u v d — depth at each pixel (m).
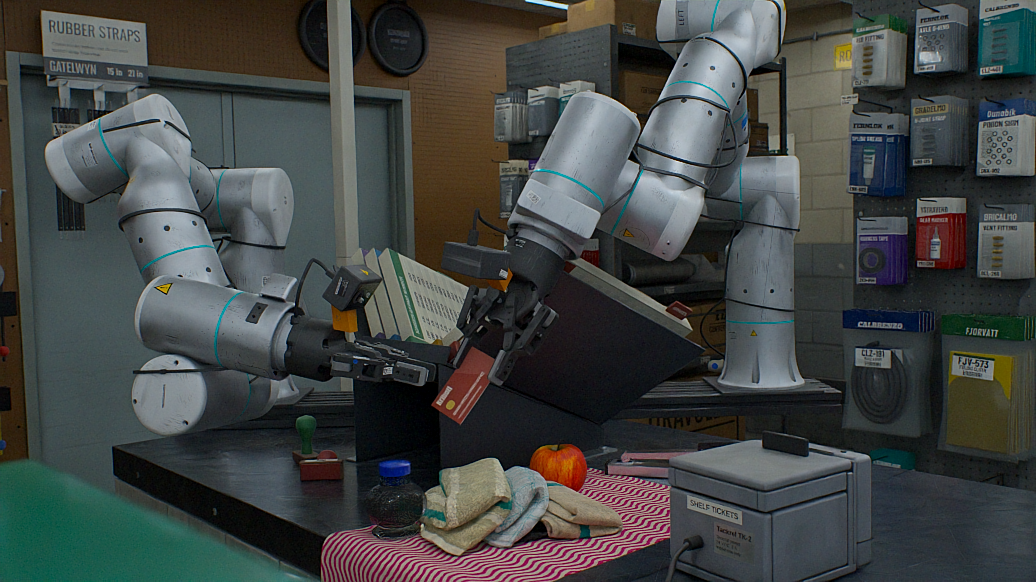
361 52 4.787
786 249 1.726
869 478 0.938
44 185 3.955
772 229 1.711
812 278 5.786
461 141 5.287
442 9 5.171
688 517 0.930
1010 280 2.651
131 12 4.059
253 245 1.701
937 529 1.061
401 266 1.514
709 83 1.310
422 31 5.046
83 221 3.871
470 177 5.338
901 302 2.889
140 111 1.321
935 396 2.828
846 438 5.680
